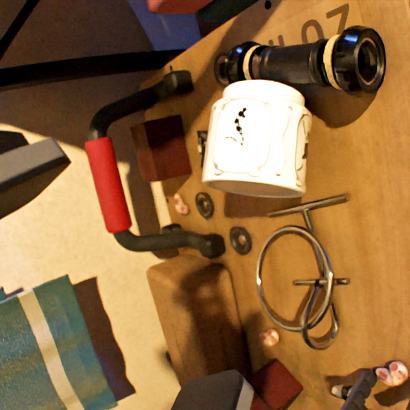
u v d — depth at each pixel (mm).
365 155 232
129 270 557
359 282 267
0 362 373
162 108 457
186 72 372
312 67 203
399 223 223
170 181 500
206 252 413
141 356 570
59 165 68
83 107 507
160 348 590
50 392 412
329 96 242
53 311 426
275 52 229
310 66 204
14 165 58
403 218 219
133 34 545
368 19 196
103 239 532
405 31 180
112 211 392
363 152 232
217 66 325
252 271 392
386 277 243
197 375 434
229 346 431
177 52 515
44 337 411
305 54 207
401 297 236
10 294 454
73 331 431
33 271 473
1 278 447
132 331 561
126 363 555
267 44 274
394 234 229
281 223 328
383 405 274
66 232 499
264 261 367
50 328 420
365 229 249
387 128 211
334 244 279
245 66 249
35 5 416
